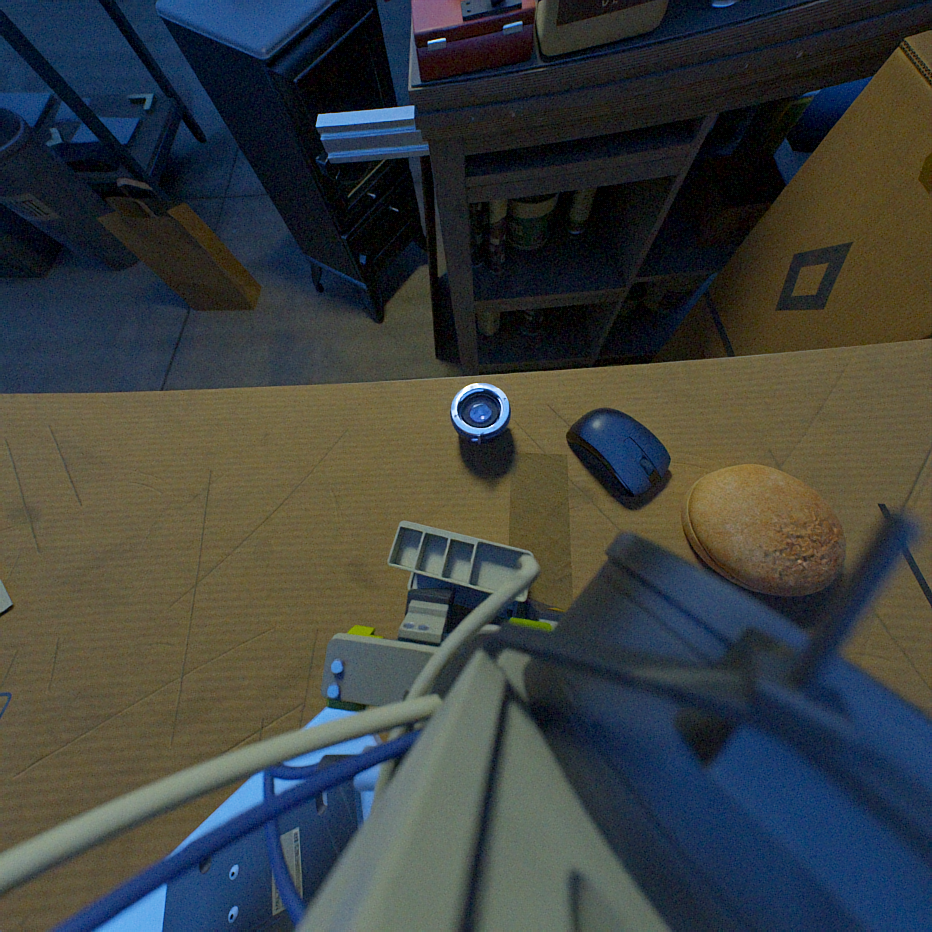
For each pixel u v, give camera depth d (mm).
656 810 52
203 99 2405
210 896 239
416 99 591
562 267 1035
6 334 1764
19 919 265
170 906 240
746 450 330
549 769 58
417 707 82
